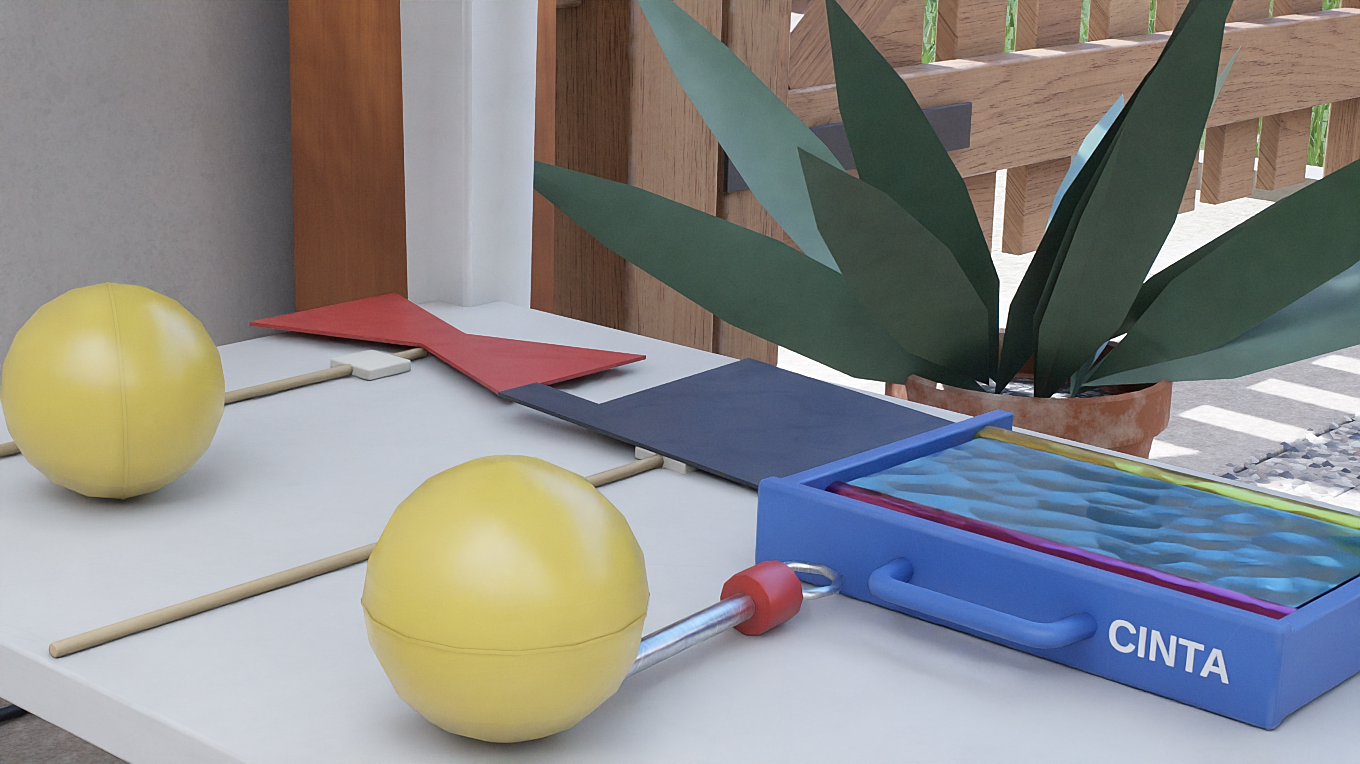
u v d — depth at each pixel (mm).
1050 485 674
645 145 1270
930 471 683
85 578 637
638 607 522
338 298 1130
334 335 897
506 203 976
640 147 1267
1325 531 639
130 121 1095
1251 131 1942
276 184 1173
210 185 1140
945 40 1574
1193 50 949
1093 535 628
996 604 602
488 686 504
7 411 680
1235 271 1110
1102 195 1011
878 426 793
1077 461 700
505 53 956
